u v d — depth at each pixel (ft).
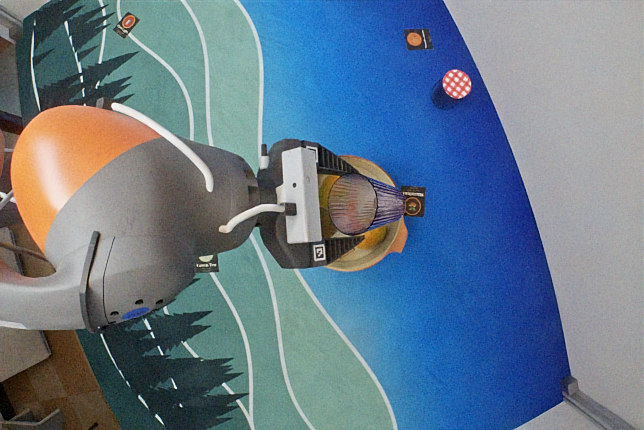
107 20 2.637
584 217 1.925
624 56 1.209
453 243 2.550
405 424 2.497
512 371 2.507
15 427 4.408
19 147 0.582
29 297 0.504
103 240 0.586
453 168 2.571
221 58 2.612
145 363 2.525
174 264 0.672
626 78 1.249
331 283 2.545
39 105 2.613
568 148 1.887
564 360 2.504
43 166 0.564
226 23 2.624
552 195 2.222
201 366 2.523
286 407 2.508
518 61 2.053
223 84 2.604
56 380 5.262
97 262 0.565
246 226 0.951
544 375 2.501
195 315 2.539
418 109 2.589
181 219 0.742
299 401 2.510
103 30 2.634
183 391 2.515
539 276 2.536
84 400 5.247
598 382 2.079
